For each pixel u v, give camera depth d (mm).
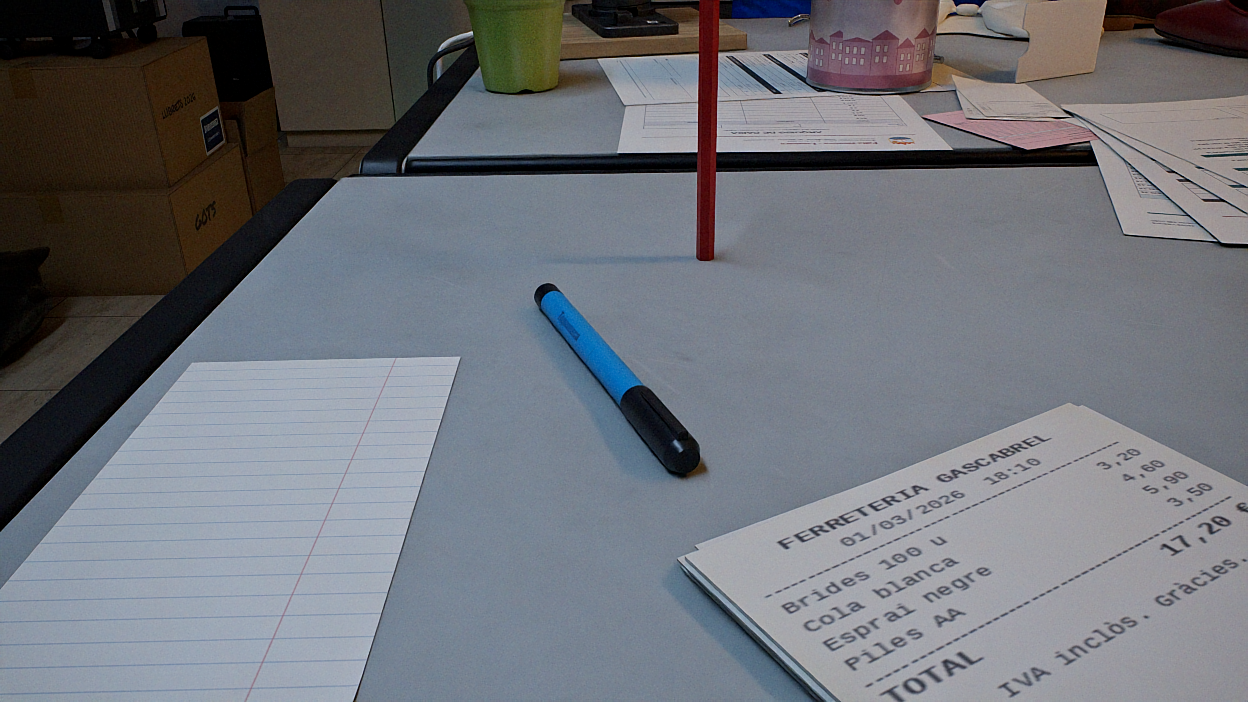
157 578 259
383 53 3478
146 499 292
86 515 285
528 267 456
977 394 340
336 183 585
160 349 385
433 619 243
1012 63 884
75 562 265
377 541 271
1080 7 804
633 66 903
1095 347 371
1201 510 266
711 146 435
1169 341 374
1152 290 418
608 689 221
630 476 298
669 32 959
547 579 256
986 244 472
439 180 587
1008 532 259
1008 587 240
